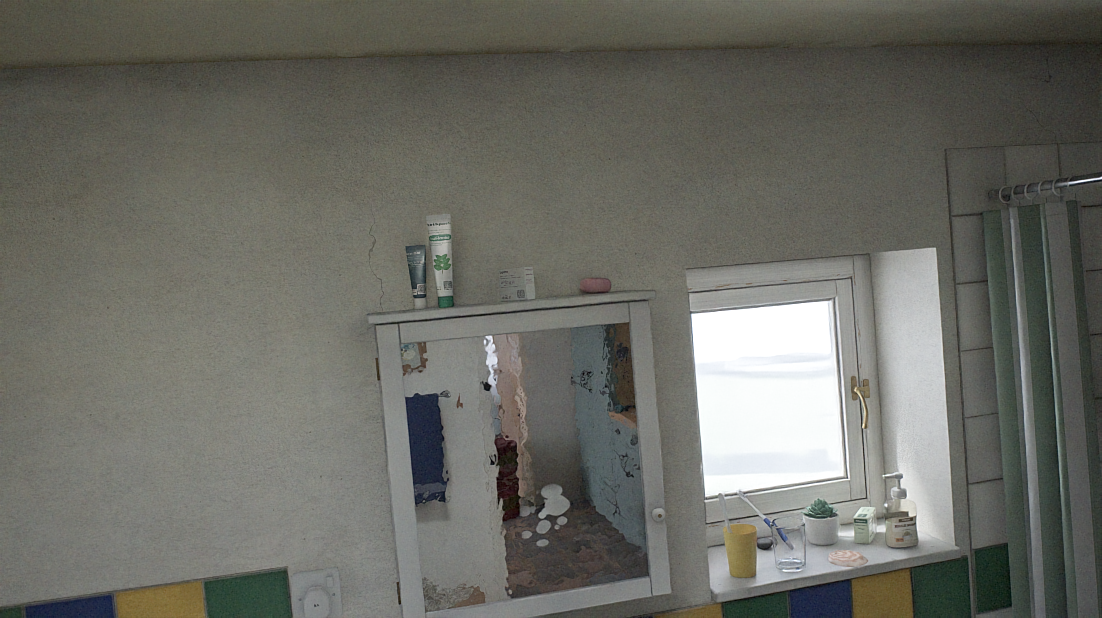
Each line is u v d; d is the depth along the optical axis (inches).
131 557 60.02
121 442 59.77
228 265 61.22
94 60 57.72
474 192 65.12
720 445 81.51
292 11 51.63
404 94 63.83
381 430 63.83
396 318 57.51
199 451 60.96
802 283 82.25
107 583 59.69
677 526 69.23
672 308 68.85
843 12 61.61
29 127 58.13
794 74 70.96
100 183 59.21
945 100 74.27
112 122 59.32
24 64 57.08
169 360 60.42
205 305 60.91
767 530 81.81
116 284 59.55
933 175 74.10
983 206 74.81
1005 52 75.61
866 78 72.49
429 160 64.32
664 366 68.77
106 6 47.83
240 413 61.55
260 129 61.56
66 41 53.20
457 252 64.90
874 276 83.56
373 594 63.87
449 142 64.64
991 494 75.48
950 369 74.77
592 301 60.56
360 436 63.49
